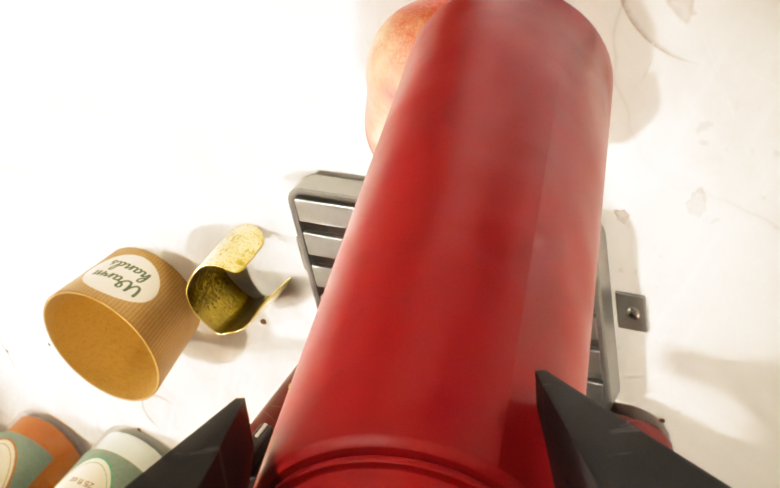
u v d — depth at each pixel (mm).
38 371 978
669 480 160
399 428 187
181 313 804
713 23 526
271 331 803
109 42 712
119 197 794
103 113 752
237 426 195
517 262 223
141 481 175
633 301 638
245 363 838
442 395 193
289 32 642
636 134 578
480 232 226
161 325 786
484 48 280
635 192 599
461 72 273
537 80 272
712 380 647
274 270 764
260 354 823
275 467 195
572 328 224
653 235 609
